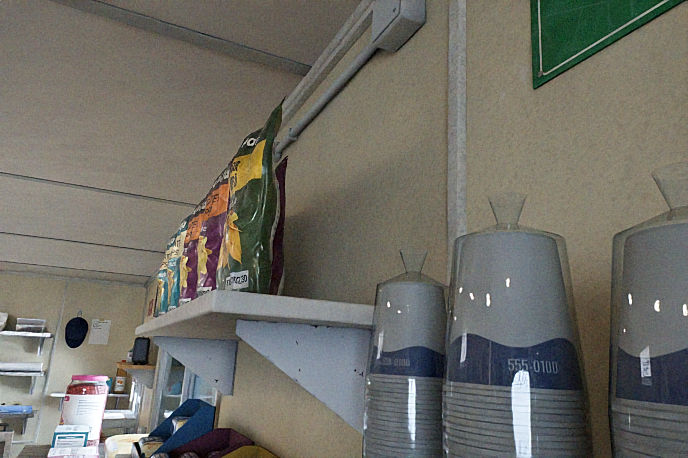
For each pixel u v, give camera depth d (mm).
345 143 892
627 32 400
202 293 717
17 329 4128
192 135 1442
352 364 569
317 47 1003
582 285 403
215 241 740
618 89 402
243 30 964
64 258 3594
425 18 697
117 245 3044
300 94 1131
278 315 475
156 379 2900
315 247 948
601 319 384
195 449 1089
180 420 1193
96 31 996
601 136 409
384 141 756
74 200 2153
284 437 942
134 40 1016
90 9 925
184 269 909
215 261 728
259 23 941
